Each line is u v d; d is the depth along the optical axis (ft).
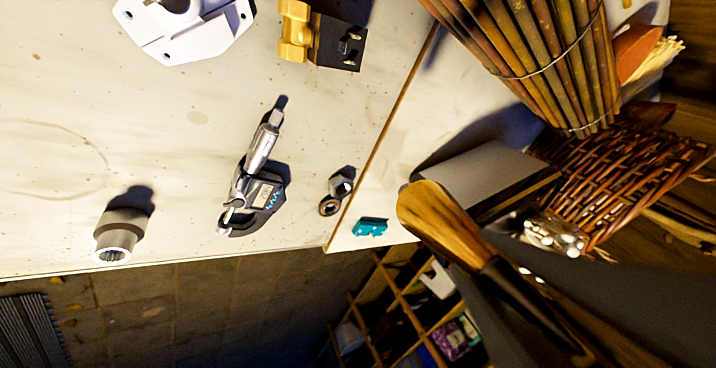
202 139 0.622
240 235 0.828
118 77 0.475
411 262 8.593
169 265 4.477
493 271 0.228
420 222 0.373
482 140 1.265
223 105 0.595
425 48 0.758
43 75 0.428
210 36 0.450
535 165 1.056
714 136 2.637
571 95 0.831
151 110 0.533
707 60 1.580
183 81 0.528
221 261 5.062
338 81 0.699
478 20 0.516
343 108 0.764
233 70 0.559
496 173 1.044
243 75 0.575
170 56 0.478
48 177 0.521
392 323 7.135
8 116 0.439
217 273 5.234
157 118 0.548
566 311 5.262
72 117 0.480
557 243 0.980
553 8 0.565
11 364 4.125
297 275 6.872
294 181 0.856
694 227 1.330
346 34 0.507
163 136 0.576
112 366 5.516
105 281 4.046
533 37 0.561
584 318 5.018
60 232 0.600
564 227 1.094
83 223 0.613
